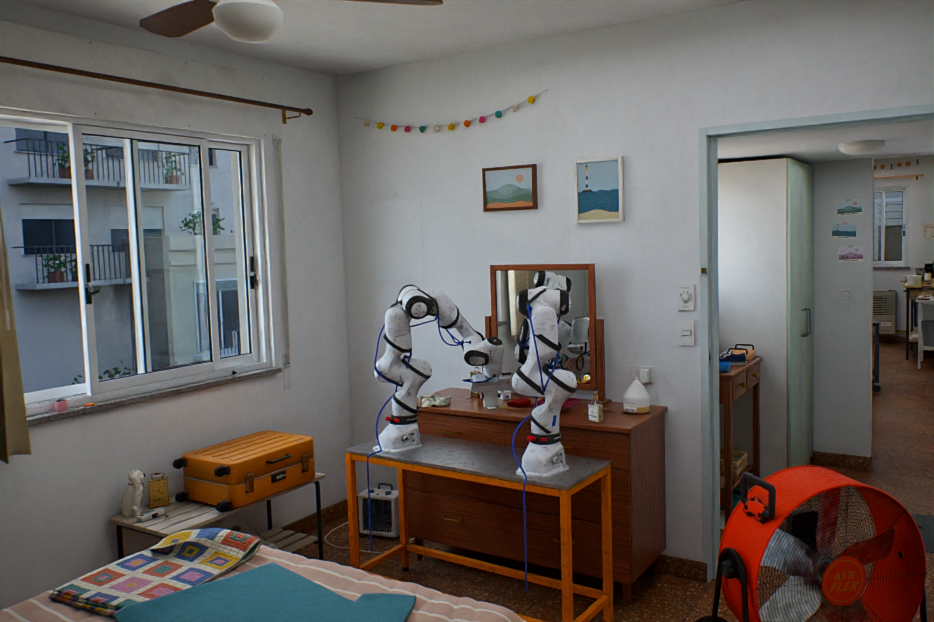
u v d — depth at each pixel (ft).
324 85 14.558
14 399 9.580
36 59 10.026
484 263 13.395
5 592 9.851
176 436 11.947
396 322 11.013
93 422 10.809
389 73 14.139
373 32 11.816
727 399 13.418
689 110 11.334
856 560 8.521
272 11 6.952
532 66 12.611
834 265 16.992
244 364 13.546
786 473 9.012
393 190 14.305
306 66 13.908
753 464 15.338
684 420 11.747
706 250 11.351
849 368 16.999
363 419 15.141
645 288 11.905
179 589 7.780
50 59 10.178
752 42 10.800
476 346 11.588
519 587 11.776
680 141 11.440
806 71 10.467
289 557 8.627
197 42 12.070
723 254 15.592
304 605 7.432
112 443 11.054
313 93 14.318
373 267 14.702
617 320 12.188
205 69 12.234
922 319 30.274
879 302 35.501
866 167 16.509
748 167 15.203
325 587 7.832
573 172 12.381
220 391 12.637
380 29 11.663
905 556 8.659
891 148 14.558
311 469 12.247
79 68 10.510
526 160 12.807
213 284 12.634
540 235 12.782
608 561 10.414
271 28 7.048
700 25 11.154
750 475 8.732
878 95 10.040
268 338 13.609
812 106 10.462
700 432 11.632
